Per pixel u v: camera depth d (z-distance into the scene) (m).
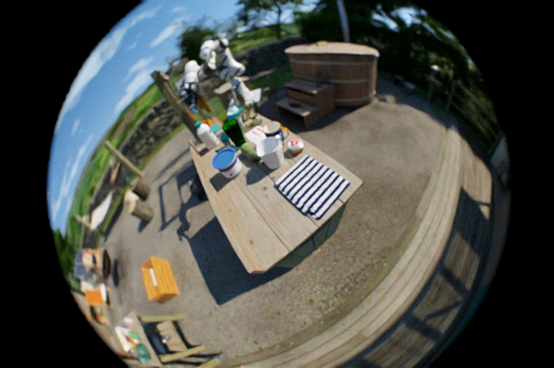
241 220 0.557
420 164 1.278
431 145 1.334
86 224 1.561
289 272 1.166
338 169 0.563
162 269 1.331
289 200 0.550
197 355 0.721
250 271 0.367
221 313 1.051
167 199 2.066
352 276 1.007
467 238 0.596
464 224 0.696
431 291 0.607
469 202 0.744
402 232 1.037
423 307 0.557
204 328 0.958
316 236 0.711
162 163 2.787
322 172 0.558
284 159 0.655
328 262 1.128
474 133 0.984
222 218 0.475
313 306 0.958
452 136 1.246
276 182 0.582
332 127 1.906
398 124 1.668
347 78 1.580
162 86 0.715
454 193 0.924
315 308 0.944
